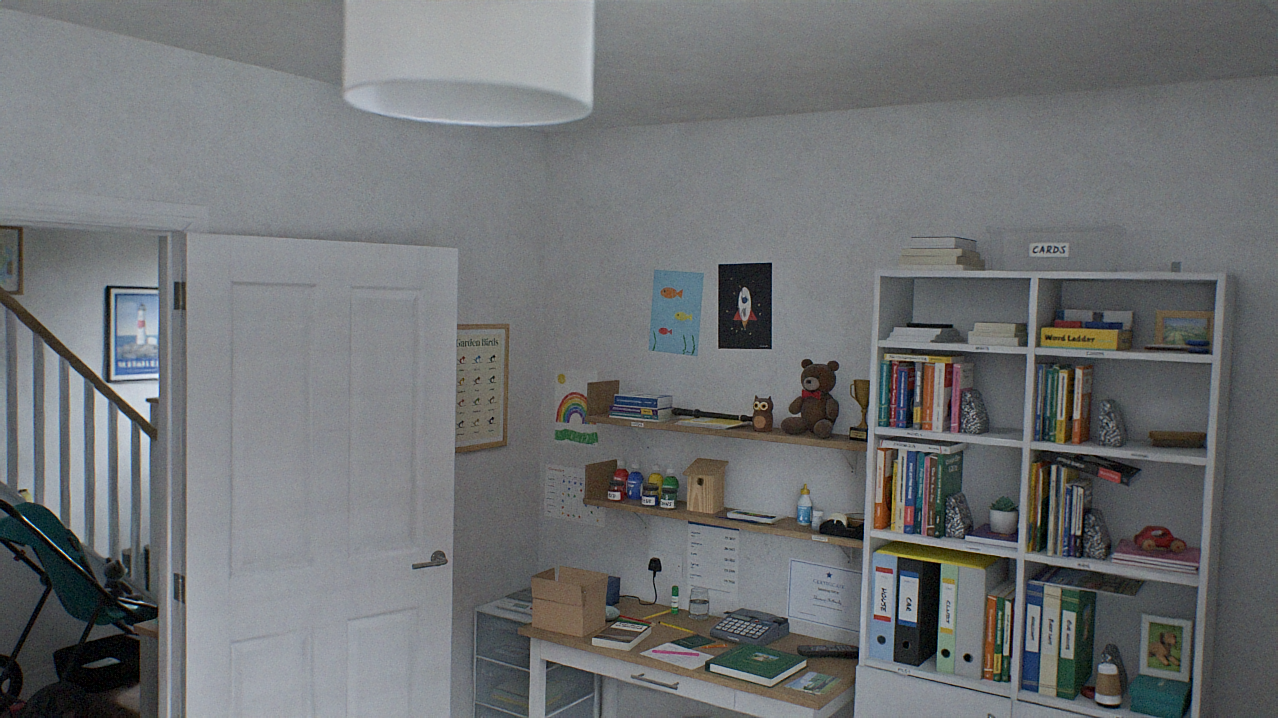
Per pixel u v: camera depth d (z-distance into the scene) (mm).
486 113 2050
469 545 3907
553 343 4169
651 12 2358
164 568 2947
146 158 2781
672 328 3863
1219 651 2924
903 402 3104
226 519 2956
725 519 3555
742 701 3174
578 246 4085
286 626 3092
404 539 3332
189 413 2872
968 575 3008
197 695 2934
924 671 3064
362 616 3252
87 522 4876
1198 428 2910
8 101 2490
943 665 3056
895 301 3207
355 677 3252
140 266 6009
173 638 2956
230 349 2934
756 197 3657
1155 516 2977
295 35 2663
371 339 3214
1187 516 2933
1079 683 2923
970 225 3258
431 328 3346
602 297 4031
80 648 4315
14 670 4545
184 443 2884
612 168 3985
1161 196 2964
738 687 3134
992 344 2971
